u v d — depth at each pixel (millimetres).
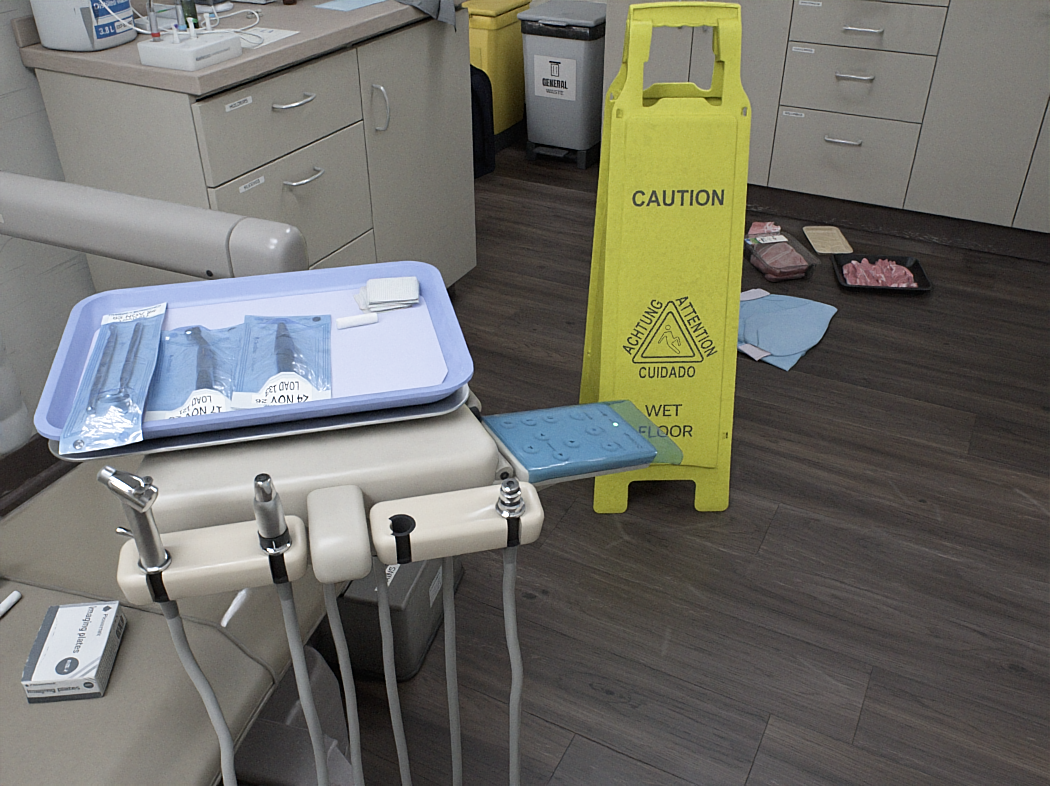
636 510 1984
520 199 3442
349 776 1086
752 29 3001
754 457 2137
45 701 898
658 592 1785
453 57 2354
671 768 1469
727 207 1731
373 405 769
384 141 2183
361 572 707
